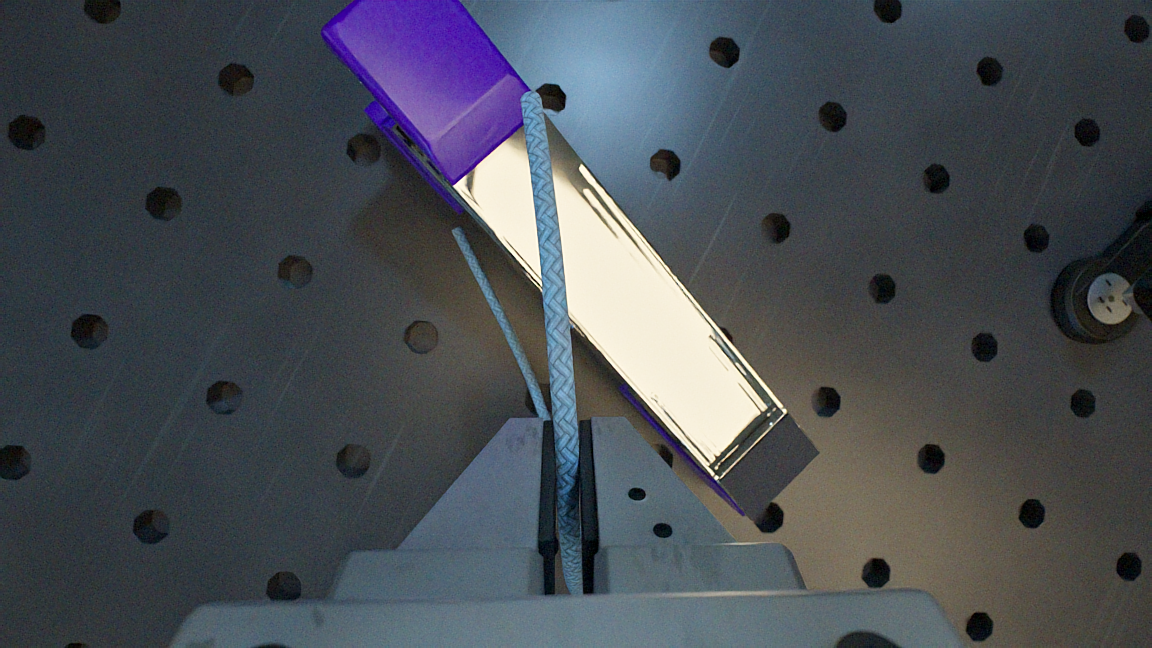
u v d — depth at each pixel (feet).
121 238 0.719
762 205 0.807
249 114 0.737
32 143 0.744
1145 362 0.867
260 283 0.736
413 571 0.231
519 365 0.761
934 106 0.836
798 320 0.811
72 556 0.709
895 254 0.827
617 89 0.787
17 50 0.709
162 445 0.722
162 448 0.722
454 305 0.761
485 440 0.763
